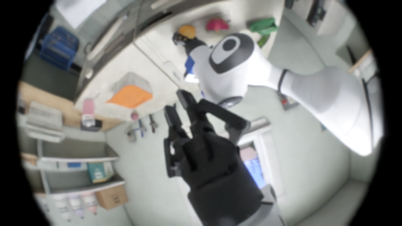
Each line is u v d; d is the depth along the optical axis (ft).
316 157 2.028
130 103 1.897
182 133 0.545
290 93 0.691
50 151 1.159
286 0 1.402
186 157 0.408
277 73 0.770
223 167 0.336
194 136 0.399
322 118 0.360
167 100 3.004
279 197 2.112
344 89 0.193
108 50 1.259
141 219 3.004
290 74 0.678
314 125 2.229
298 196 1.947
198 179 0.385
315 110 0.404
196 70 0.921
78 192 1.382
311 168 2.018
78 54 2.466
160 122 3.454
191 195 0.294
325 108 0.317
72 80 2.622
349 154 1.348
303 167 2.126
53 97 1.060
